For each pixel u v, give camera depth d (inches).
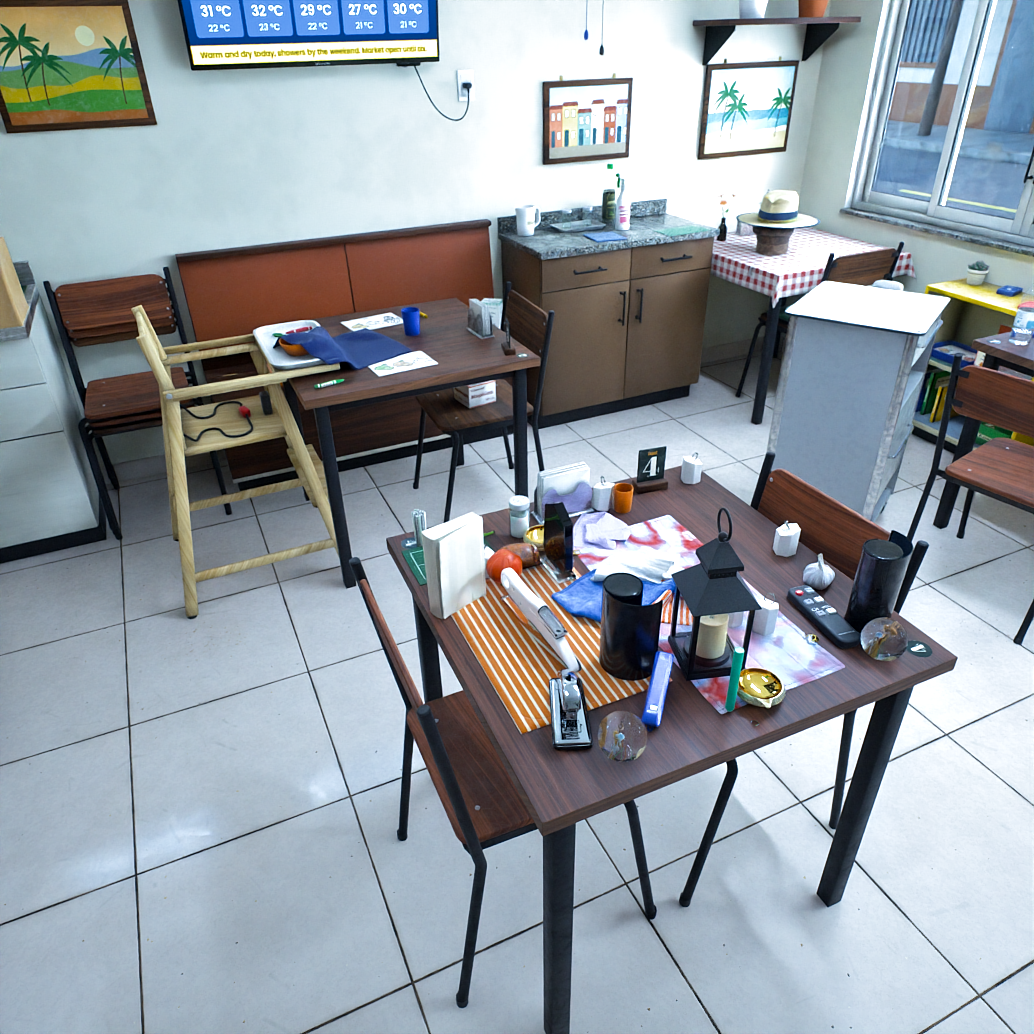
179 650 99.66
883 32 145.01
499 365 101.71
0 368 102.60
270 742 86.31
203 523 125.78
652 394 160.91
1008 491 94.31
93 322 119.31
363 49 119.48
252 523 125.47
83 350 126.11
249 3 110.21
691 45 144.55
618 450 144.64
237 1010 62.54
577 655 53.87
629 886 70.90
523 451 111.58
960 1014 61.18
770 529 67.03
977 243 135.31
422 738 63.08
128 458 137.23
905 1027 60.47
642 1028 60.79
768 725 48.22
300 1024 61.55
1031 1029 60.16
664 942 66.49
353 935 67.57
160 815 78.46
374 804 79.05
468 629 56.46
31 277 117.78
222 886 71.73
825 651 53.76
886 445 102.73
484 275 146.22
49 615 106.33
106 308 119.41
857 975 63.85
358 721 88.69
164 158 118.30
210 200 123.55
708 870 72.09
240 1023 61.71
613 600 48.76
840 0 150.10
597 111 142.19
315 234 132.59
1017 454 102.32
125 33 108.70
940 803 77.76
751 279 141.62
